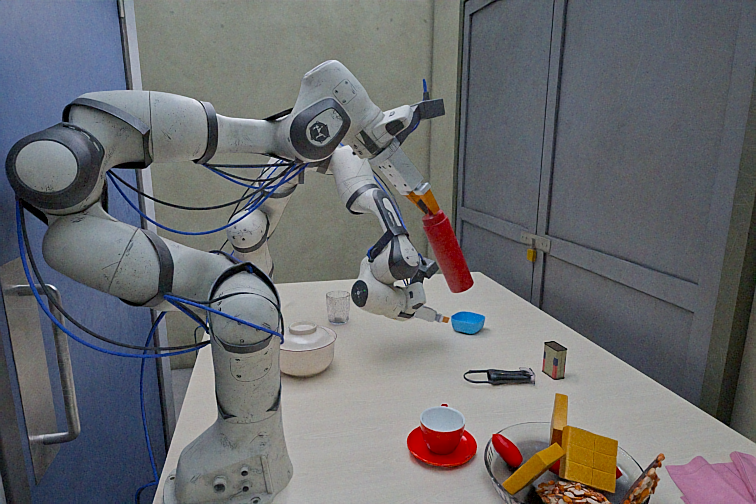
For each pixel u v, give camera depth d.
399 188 0.984
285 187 1.485
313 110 0.833
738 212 1.124
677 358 1.339
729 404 1.210
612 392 1.213
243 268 0.820
